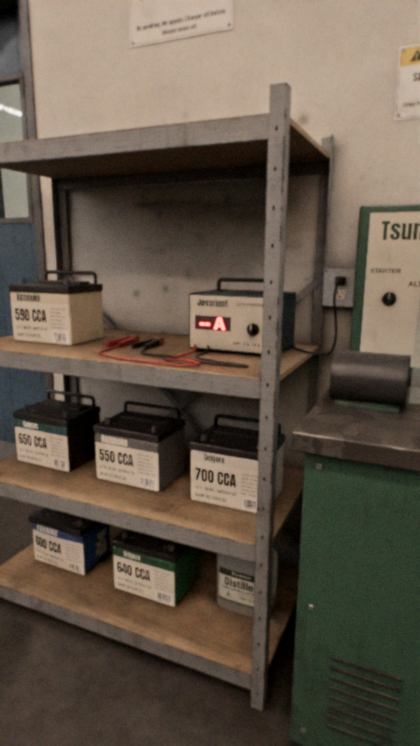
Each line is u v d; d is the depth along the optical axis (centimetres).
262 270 159.9
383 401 109.4
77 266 188.9
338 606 103.0
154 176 166.5
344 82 139.3
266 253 106.2
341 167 144.1
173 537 132.3
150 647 143.9
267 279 107.3
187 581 162.3
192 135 107.8
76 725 127.4
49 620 163.9
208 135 106.4
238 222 159.9
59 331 152.1
